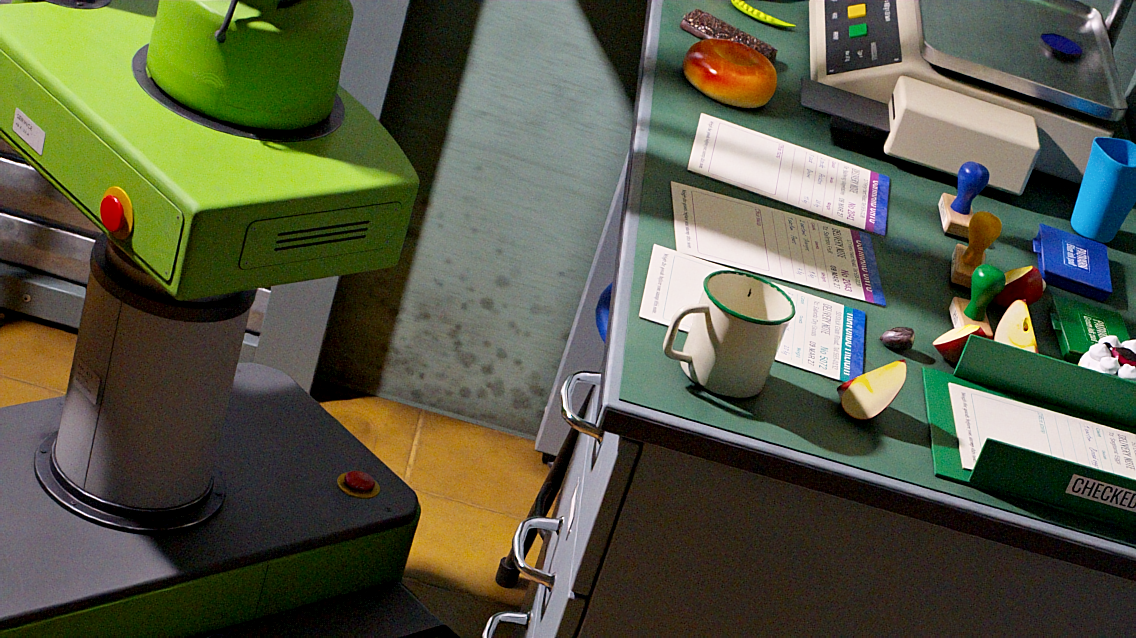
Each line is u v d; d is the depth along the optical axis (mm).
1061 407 2362
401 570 2811
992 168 2691
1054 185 2805
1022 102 2741
